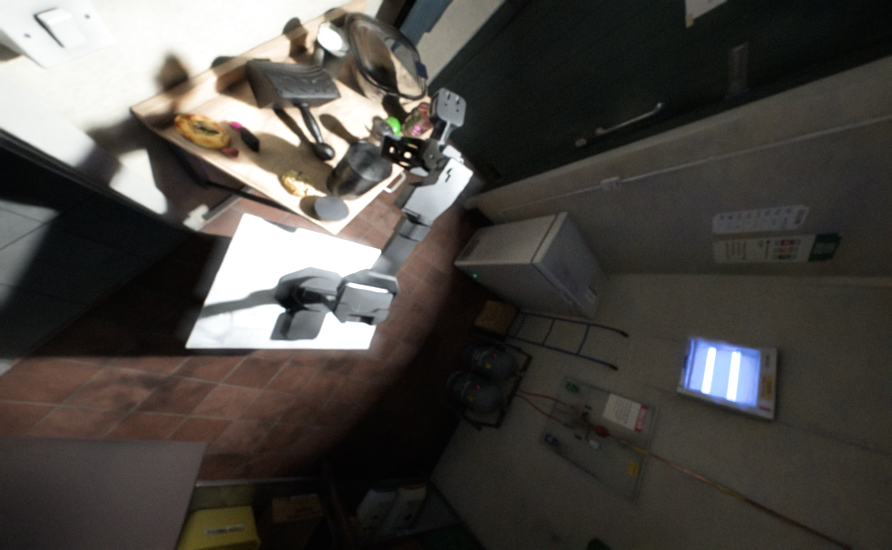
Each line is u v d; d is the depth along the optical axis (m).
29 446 0.780
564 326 2.160
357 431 1.685
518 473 1.634
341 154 0.644
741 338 1.425
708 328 1.547
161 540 0.682
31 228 0.869
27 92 0.275
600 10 0.871
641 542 1.159
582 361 1.870
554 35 0.979
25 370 0.882
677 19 0.824
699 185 1.188
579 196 1.541
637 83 1.018
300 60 0.573
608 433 1.453
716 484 1.125
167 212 0.762
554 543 1.279
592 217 1.669
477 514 1.617
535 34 0.998
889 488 0.911
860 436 1.012
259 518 1.170
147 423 1.076
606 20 0.887
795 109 0.827
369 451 1.752
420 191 0.321
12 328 0.860
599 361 1.649
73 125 0.358
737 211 1.236
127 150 0.469
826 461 1.019
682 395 1.395
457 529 1.546
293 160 0.579
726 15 0.779
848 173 0.930
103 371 0.990
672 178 1.207
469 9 0.909
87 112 0.358
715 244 1.479
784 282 1.477
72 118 0.349
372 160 0.558
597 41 0.947
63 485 0.715
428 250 1.948
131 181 0.523
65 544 0.598
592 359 1.669
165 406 1.106
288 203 0.579
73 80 0.313
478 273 2.035
